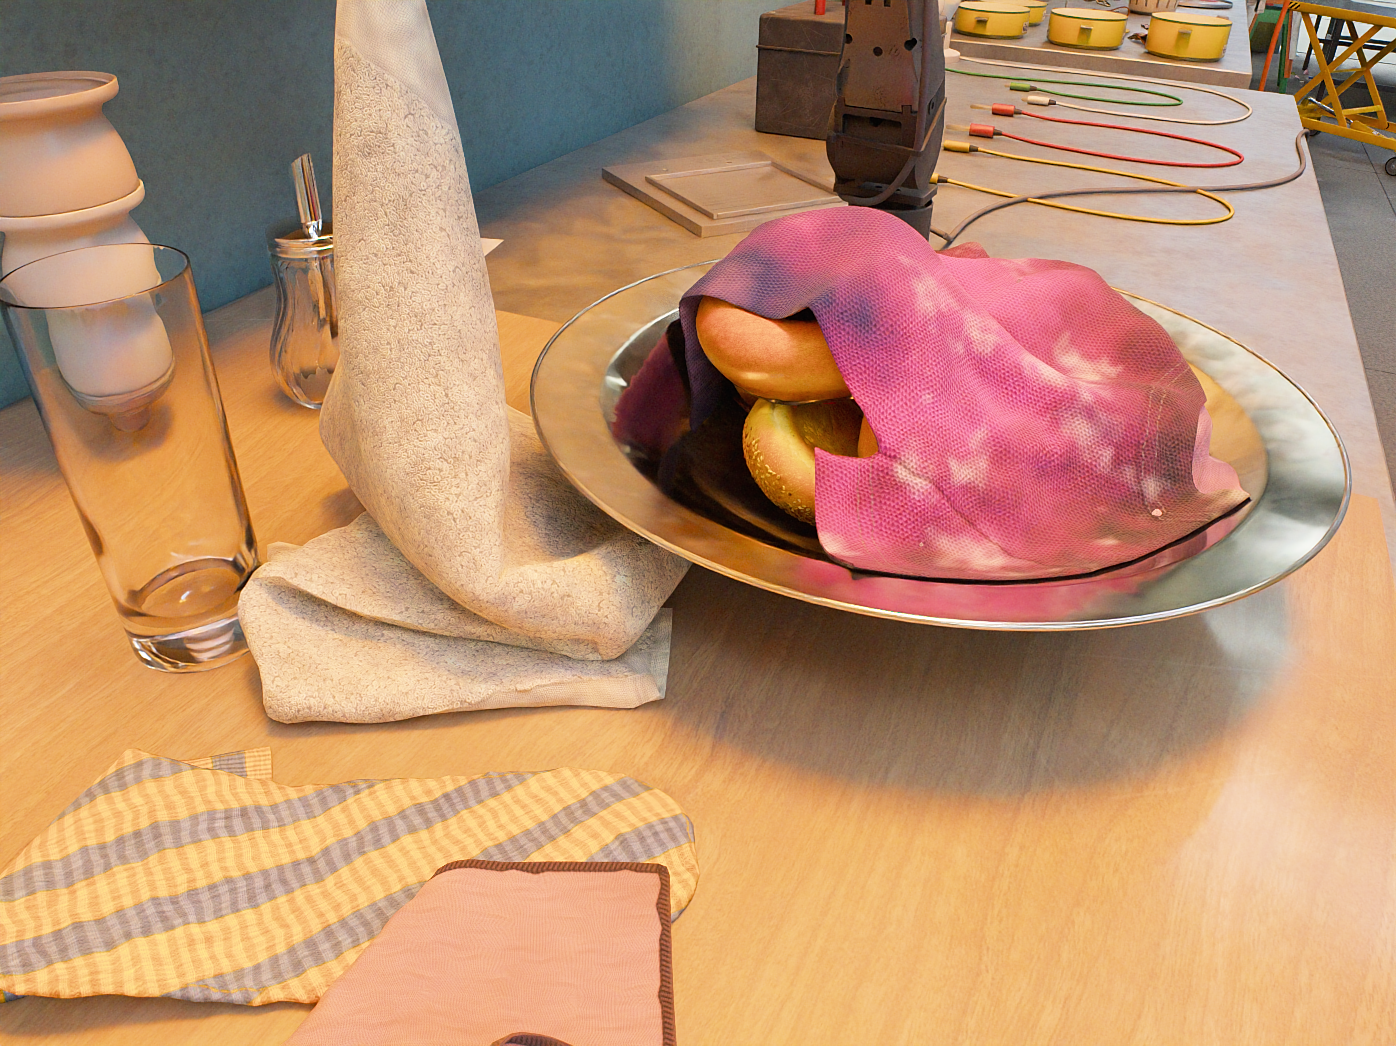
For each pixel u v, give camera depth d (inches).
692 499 16.06
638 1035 11.05
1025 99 54.31
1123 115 52.67
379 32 12.77
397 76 12.92
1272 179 42.99
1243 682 16.09
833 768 14.46
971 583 14.16
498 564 14.23
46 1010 11.04
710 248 33.14
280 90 29.46
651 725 15.09
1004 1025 11.26
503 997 11.26
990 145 46.08
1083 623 12.58
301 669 14.70
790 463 16.43
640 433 17.88
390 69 12.90
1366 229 144.71
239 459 21.23
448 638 15.91
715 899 12.61
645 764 14.45
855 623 17.17
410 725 14.97
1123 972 11.81
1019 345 16.81
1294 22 224.17
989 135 47.08
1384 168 176.93
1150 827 13.64
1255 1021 11.28
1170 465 16.50
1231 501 15.81
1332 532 14.41
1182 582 13.66
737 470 18.82
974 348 16.50
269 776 13.83
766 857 13.15
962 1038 11.13
